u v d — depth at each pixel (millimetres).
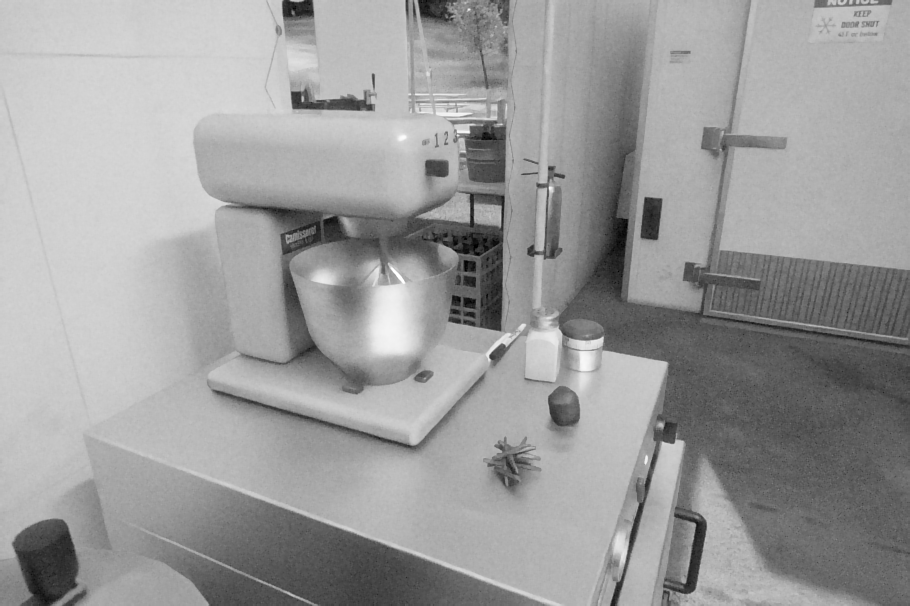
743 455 2206
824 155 2911
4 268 763
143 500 710
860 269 3001
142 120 908
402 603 565
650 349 3054
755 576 1676
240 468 652
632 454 674
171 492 677
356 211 660
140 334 961
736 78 3041
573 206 3336
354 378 765
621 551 591
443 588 534
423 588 545
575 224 3432
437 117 686
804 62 2825
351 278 847
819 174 2946
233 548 660
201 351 1080
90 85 830
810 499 1977
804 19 2773
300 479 634
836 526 1859
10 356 784
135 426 731
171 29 935
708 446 2259
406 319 688
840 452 2215
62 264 832
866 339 3137
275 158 673
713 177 3235
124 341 937
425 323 709
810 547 1777
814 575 1678
